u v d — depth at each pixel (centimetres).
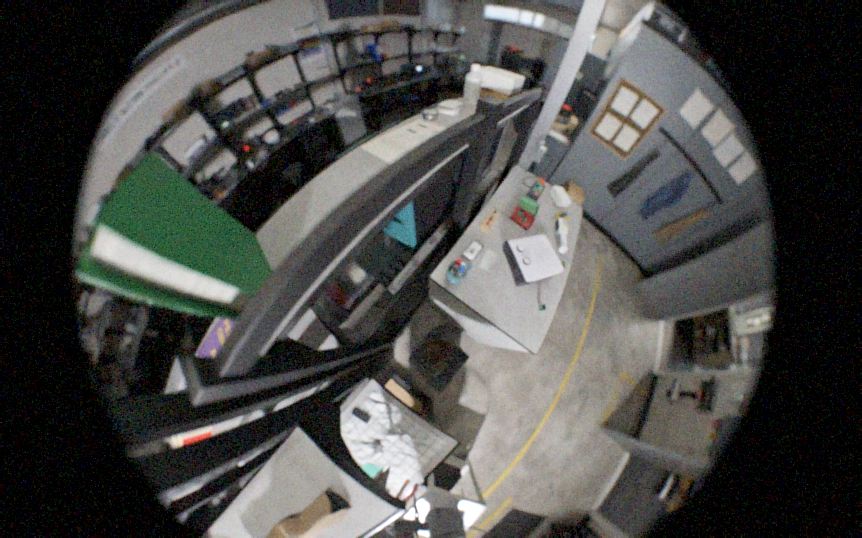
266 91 128.9
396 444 57.4
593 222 197.0
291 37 93.6
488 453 104.1
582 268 173.9
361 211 21.5
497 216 81.7
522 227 84.9
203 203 16.6
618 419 96.0
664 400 70.2
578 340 141.4
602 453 81.9
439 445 57.4
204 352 25.1
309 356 34.6
